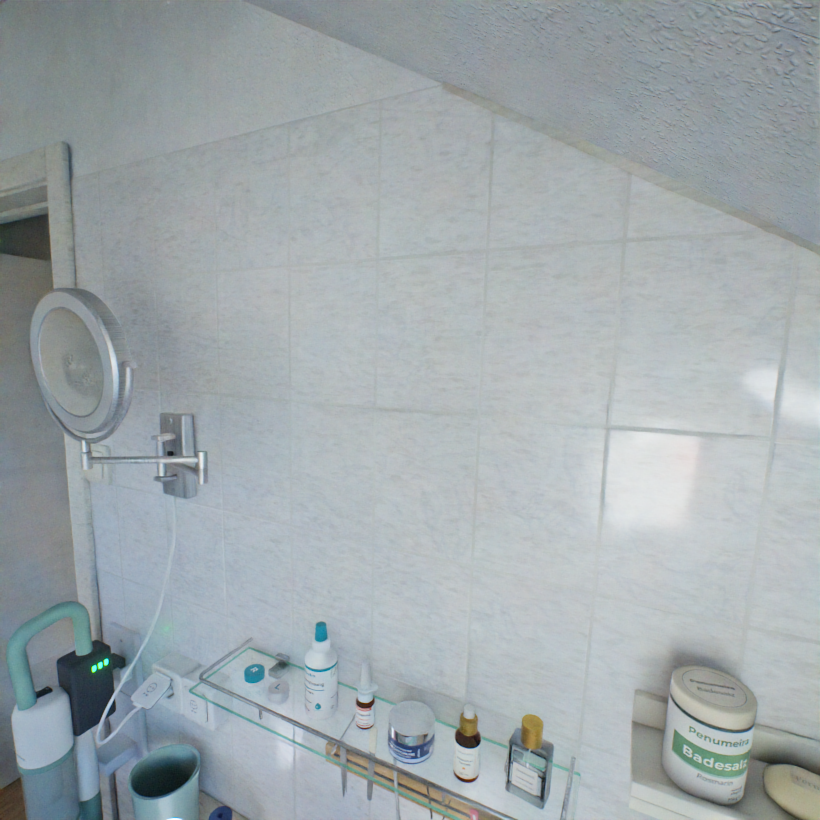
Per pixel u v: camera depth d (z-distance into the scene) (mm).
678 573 520
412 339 628
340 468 704
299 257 693
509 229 556
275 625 803
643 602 539
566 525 568
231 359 776
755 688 499
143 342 868
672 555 520
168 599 925
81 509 1000
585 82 383
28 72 943
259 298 735
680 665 529
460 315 595
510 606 611
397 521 671
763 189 390
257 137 701
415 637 681
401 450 655
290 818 846
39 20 910
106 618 1032
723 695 450
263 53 686
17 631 812
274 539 780
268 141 693
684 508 510
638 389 516
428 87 579
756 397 470
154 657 970
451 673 662
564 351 545
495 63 441
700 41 266
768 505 476
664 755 480
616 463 535
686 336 490
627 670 556
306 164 669
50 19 894
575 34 327
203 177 757
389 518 677
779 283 451
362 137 626
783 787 435
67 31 876
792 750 480
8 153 1006
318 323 691
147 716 1008
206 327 792
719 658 511
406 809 726
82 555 1019
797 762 479
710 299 477
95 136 872
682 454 505
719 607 506
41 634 1854
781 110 284
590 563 560
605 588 556
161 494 896
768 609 486
